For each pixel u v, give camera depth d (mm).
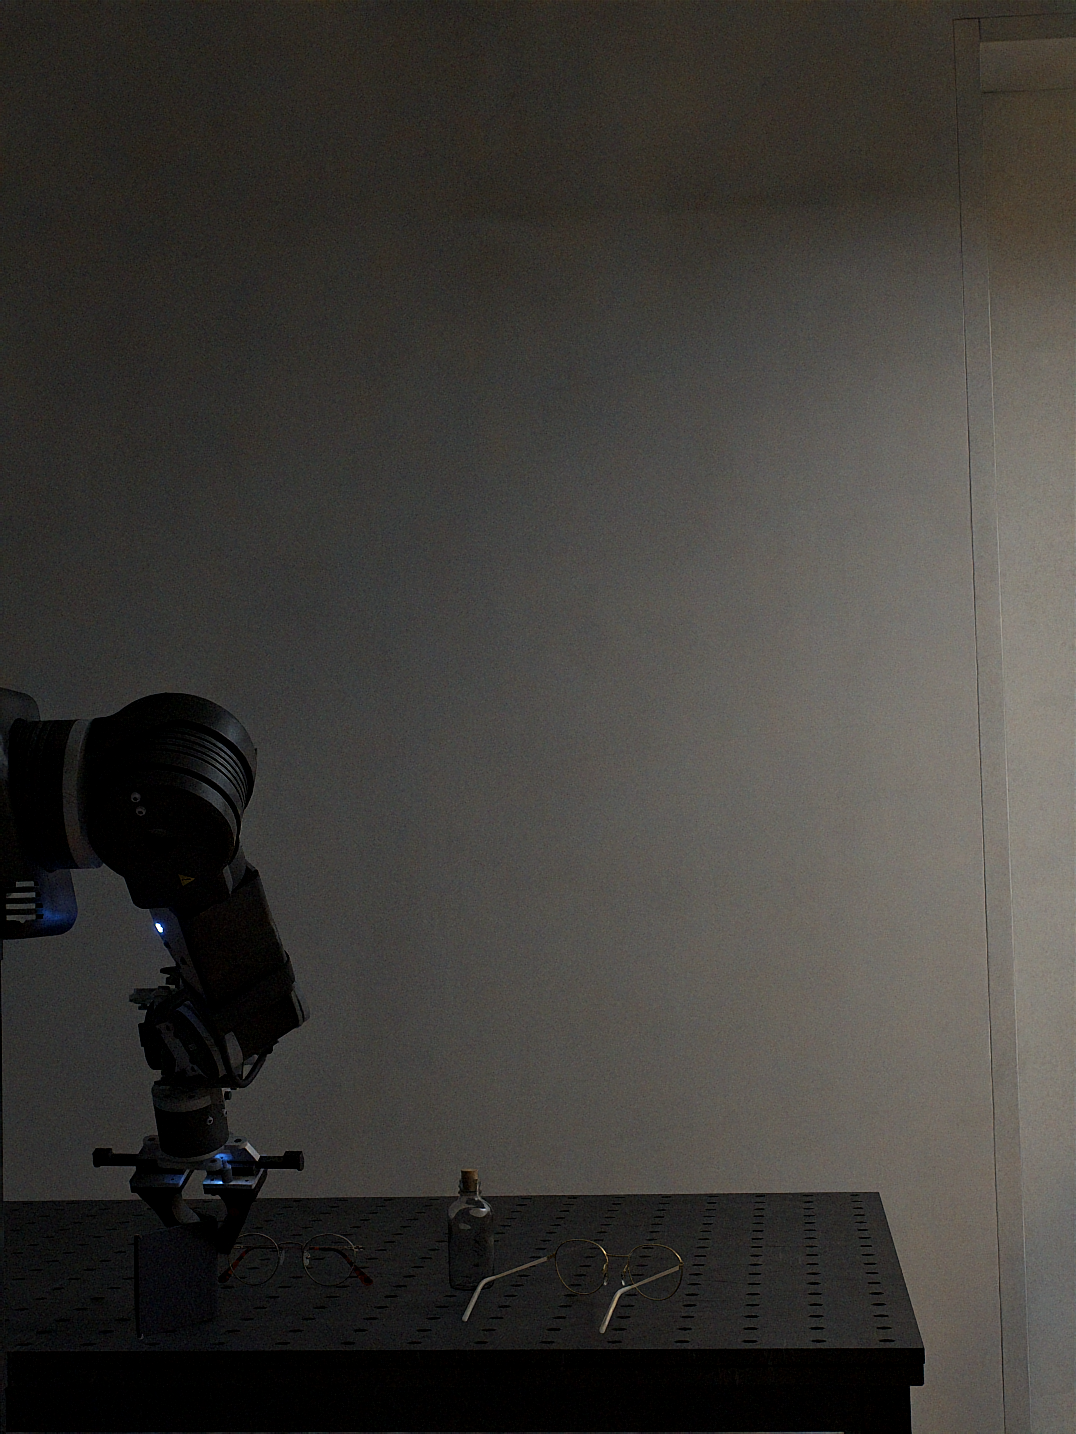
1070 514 2925
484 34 2844
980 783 2734
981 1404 2691
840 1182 2721
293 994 1709
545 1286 2090
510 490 2807
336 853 2800
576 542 2796
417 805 2794
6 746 1549
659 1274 1957
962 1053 2717
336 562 2821
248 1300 2057
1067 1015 2888
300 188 2854
